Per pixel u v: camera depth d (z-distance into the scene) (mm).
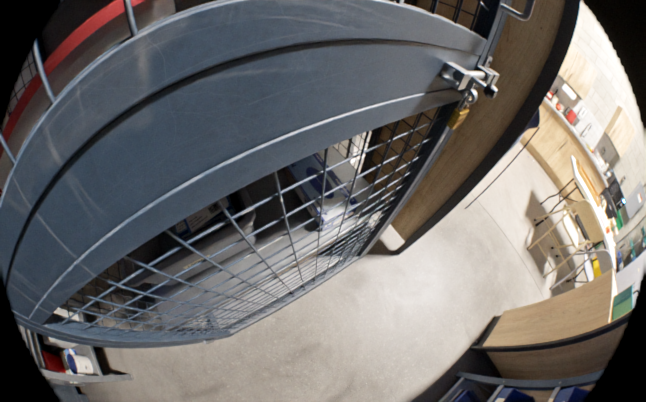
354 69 117
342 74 116
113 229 85
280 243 574
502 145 384
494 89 156
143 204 94
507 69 274
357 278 1052
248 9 55
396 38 107
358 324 917
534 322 488
